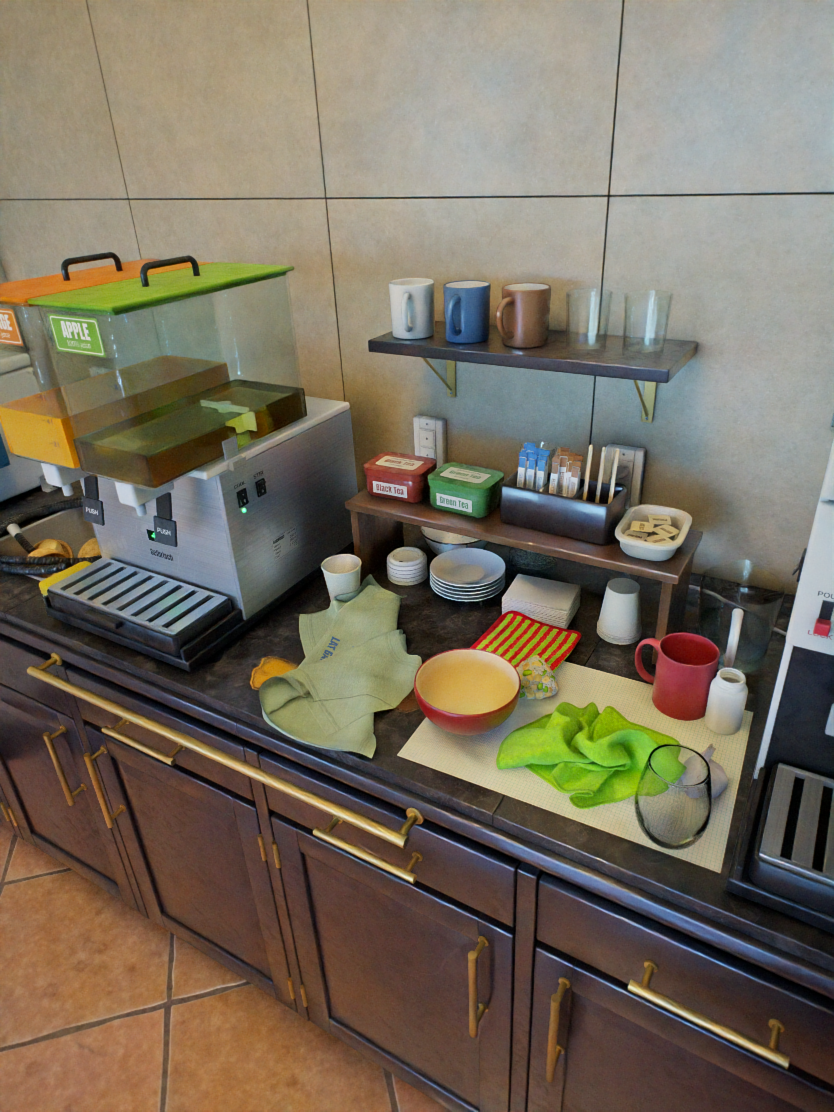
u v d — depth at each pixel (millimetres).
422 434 1570
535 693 1092
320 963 1371
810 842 779
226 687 1160
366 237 1464
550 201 1258
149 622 1196
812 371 1169
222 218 1622
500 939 1039
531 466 1225
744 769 969
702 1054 926
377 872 1128
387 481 1326
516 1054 1151
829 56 997
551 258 1298
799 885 754
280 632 1287
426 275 1434
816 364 1162
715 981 857
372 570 1442
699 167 1127
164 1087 1531
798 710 847
